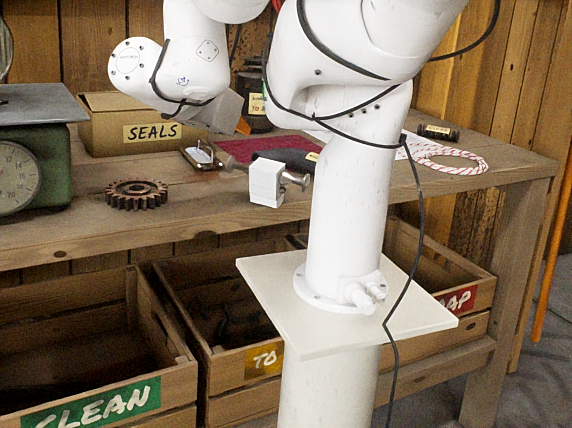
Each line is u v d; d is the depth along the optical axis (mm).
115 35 1442
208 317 1503
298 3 513
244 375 1150
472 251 2438
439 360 1433
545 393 1831
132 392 1028
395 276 781
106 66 1454
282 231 1896
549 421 1713
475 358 1529
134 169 1147
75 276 1346
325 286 700
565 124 1394
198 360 1167
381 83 559
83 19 1394
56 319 1354
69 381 1254
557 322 2228
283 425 779
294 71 536
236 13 532
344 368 706
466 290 1433
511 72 2216
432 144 1454
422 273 1721
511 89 2246
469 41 1859
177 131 1264
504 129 2299
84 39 1409
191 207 989
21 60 1353
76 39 1399
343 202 661
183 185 1084
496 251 1506
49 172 897
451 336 1461
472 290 1445
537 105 2357
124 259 1643
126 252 1639
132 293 1408
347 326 662
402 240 1790
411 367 1399
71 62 1410
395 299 725
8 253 816
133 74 671
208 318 1503
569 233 2778
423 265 1714
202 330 1463
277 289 728
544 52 2277
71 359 1323
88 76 1440
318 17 513
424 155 1360
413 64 535
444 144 1487
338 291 691
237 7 523
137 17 1454
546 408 1766
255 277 753
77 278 1349
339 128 645
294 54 524
